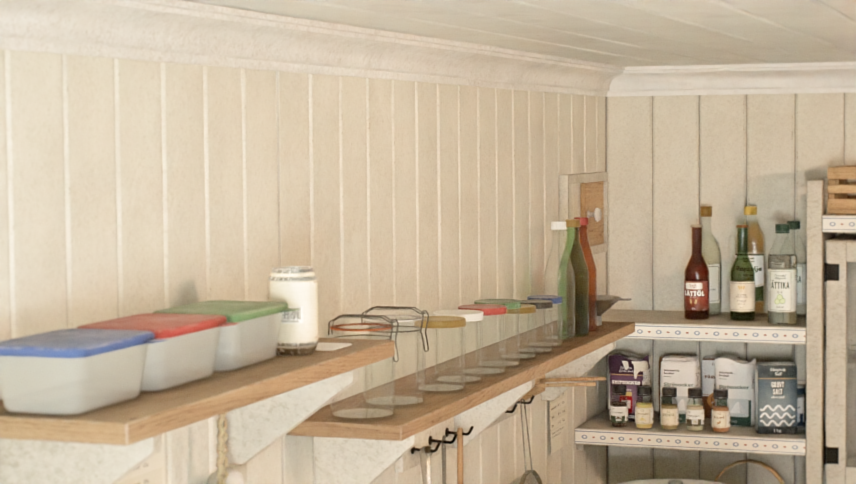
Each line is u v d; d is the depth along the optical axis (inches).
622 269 178.32
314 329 91.53
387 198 120.80
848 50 147.40
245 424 96.64
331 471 108.85
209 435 96.07
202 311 85.41
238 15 92.60
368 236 117.80
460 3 90.90
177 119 92.00
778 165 172.50
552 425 159.39
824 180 168.61
